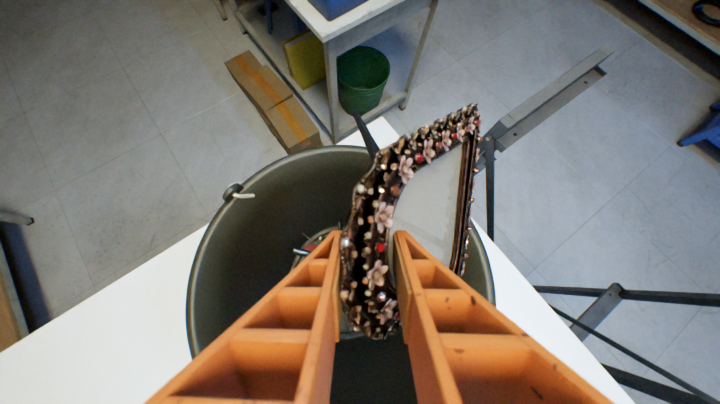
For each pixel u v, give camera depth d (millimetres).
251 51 1611
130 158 1371
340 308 74
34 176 1332
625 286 1203
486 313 55
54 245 1225
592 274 1217
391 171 76
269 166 291
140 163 1363
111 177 1336
